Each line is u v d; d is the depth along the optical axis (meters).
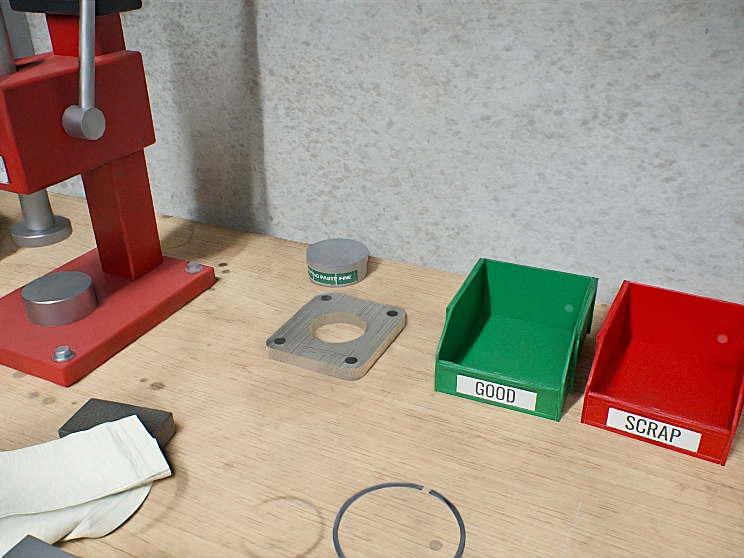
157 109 0.841
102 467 0.475
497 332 0.633
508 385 0.533
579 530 0.438
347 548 0.429
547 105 0.637
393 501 0.462
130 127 0.626
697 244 0.633
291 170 0.794
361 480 0.479
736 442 0.507
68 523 0.428
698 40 0.562
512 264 0.629
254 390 0.569
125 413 0.514
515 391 0.533
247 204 0.845
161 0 0.770
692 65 0.572
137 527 0.445
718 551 0.423
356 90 0.714
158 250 0.718
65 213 0.904
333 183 0.777
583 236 0.676
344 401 0.555
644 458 0.494
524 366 0.586
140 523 0.448
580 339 0.577
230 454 0.503
